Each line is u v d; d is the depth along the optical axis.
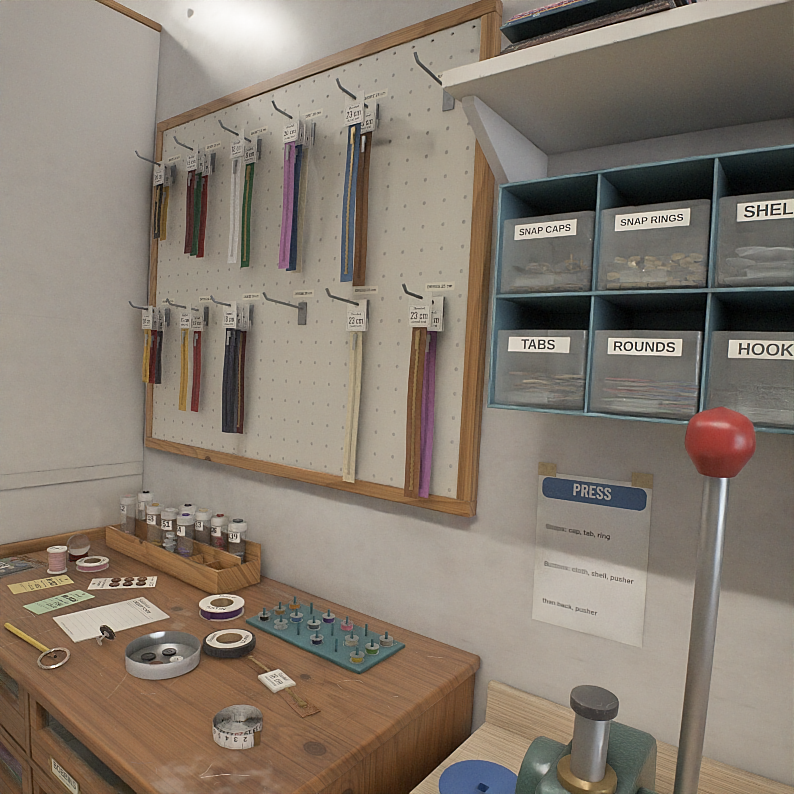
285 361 1.084
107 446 1.343
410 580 0.947
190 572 1.082
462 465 0.859
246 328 1.116
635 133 0.701
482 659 0.870
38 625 0.874
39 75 1.156
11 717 0.816
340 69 0.993
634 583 0.735
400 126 0.920
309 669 0.801
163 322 1.286
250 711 0.666
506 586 0.845
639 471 0.733
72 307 1.255
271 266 1.103
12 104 1.122
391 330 0.937
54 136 1.193
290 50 1.095
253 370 1.138
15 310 1.163
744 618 0.662
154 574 1.121
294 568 1.108
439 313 0.858
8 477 1.171
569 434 0.787
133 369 1.382
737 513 0.666
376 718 0.693
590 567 0.769
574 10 0.534
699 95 0.593
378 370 0.954
